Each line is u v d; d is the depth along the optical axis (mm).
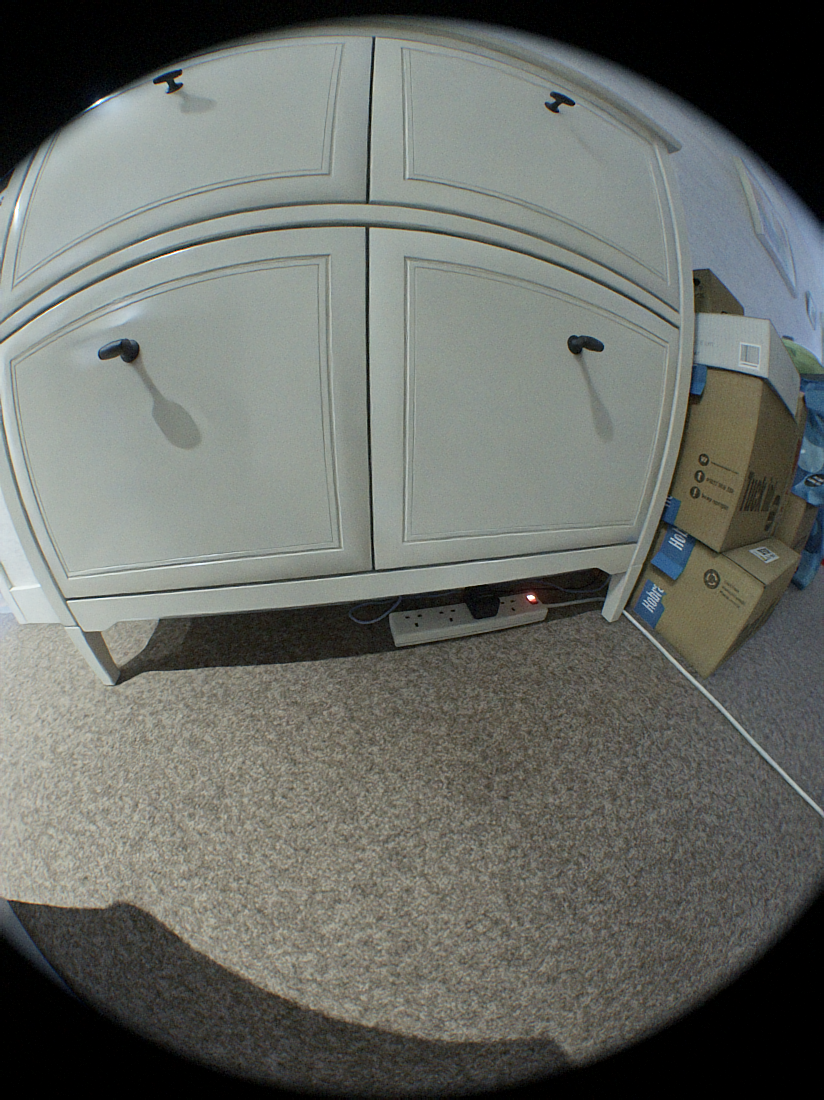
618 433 317
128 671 403
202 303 178
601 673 421
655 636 477
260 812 255
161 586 305
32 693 295
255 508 287
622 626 513
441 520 335
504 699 401
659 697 356
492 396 274
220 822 234
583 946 98
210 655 463
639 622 518
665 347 258
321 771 311
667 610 461
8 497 187
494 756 325
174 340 188
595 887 155
